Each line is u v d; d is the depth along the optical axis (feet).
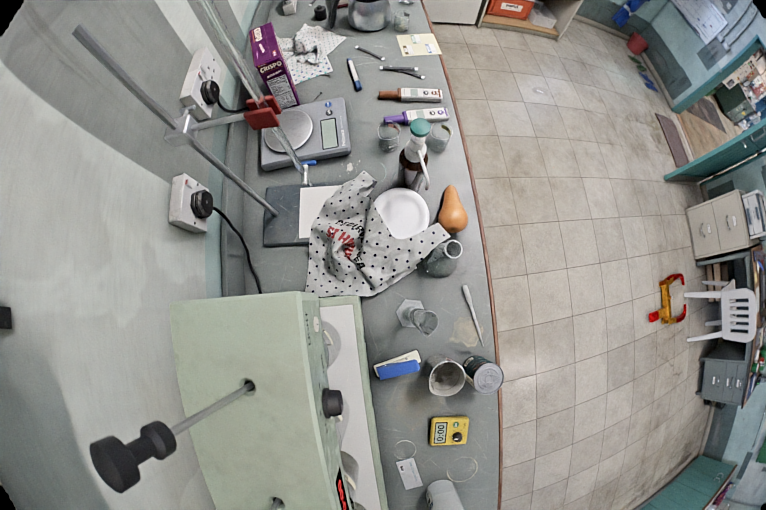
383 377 1.916
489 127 5.589
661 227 5.421
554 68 5.955
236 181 1.464
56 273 0.529
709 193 5.311
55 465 0.241
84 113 0.590
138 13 0.684
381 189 2.264
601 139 5.681
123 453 0.253
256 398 0.846
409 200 2.042
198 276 1.576
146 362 0.987
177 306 0.879
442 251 2.207
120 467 0.227
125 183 0.939
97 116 0.677
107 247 0.830
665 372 4.904
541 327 5.051
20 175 0.303
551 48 6.084
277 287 2.147
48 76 0.291
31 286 0.392
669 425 4.671
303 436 0.833
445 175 2.291
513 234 5.281
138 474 0.259
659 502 3.624
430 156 2.312
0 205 0.214
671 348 4.992
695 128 6.121
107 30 0.525
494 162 5.475
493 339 2.124
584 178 5.501
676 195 5.588
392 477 1.955
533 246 5.258
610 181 5.523
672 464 4.431
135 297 0.992
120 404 0.740
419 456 1.986
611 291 5.168
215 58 1.663
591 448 4.674
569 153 5.574
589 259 5.251
